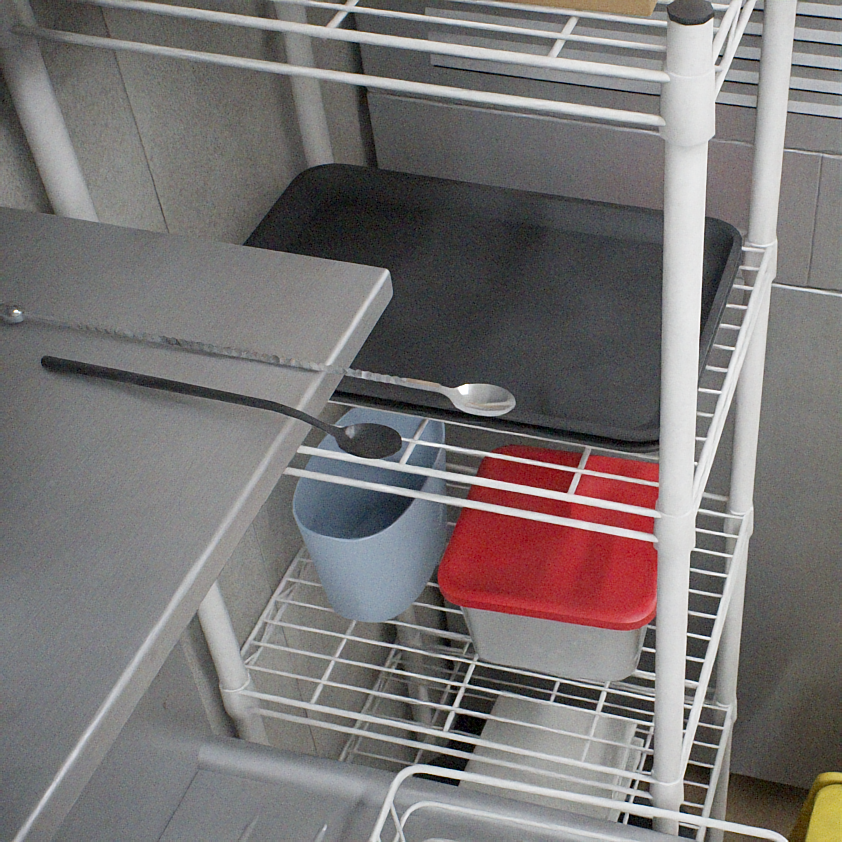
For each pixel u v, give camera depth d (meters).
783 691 1.918
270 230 1.204
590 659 1.295
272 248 1.199
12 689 0.614
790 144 1.324
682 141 0.777
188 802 1.237
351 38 0.790
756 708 1.961
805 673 1.878
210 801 1.237
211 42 1.138
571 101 1.352
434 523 1.383
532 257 1.198
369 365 1.096
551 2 0.807
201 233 1.172
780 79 1.122
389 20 1.342
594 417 1.052
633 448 1.019
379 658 1.799
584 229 1.225
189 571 0.661
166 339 0.775
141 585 0.655
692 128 0.771
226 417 0.738
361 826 1.218
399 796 1.222
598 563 1.269
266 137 1.254
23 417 0.738
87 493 0.698
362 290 0.816
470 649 2.037
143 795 1.171
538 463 1.041
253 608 1.400
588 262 1.193
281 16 1.199
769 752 2.026
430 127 1.415
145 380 0.746
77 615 0.643
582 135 1.376
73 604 0.647
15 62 0.866
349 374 0.760
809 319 1.462
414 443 1.062
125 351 0.777
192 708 1.227
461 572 1.262
